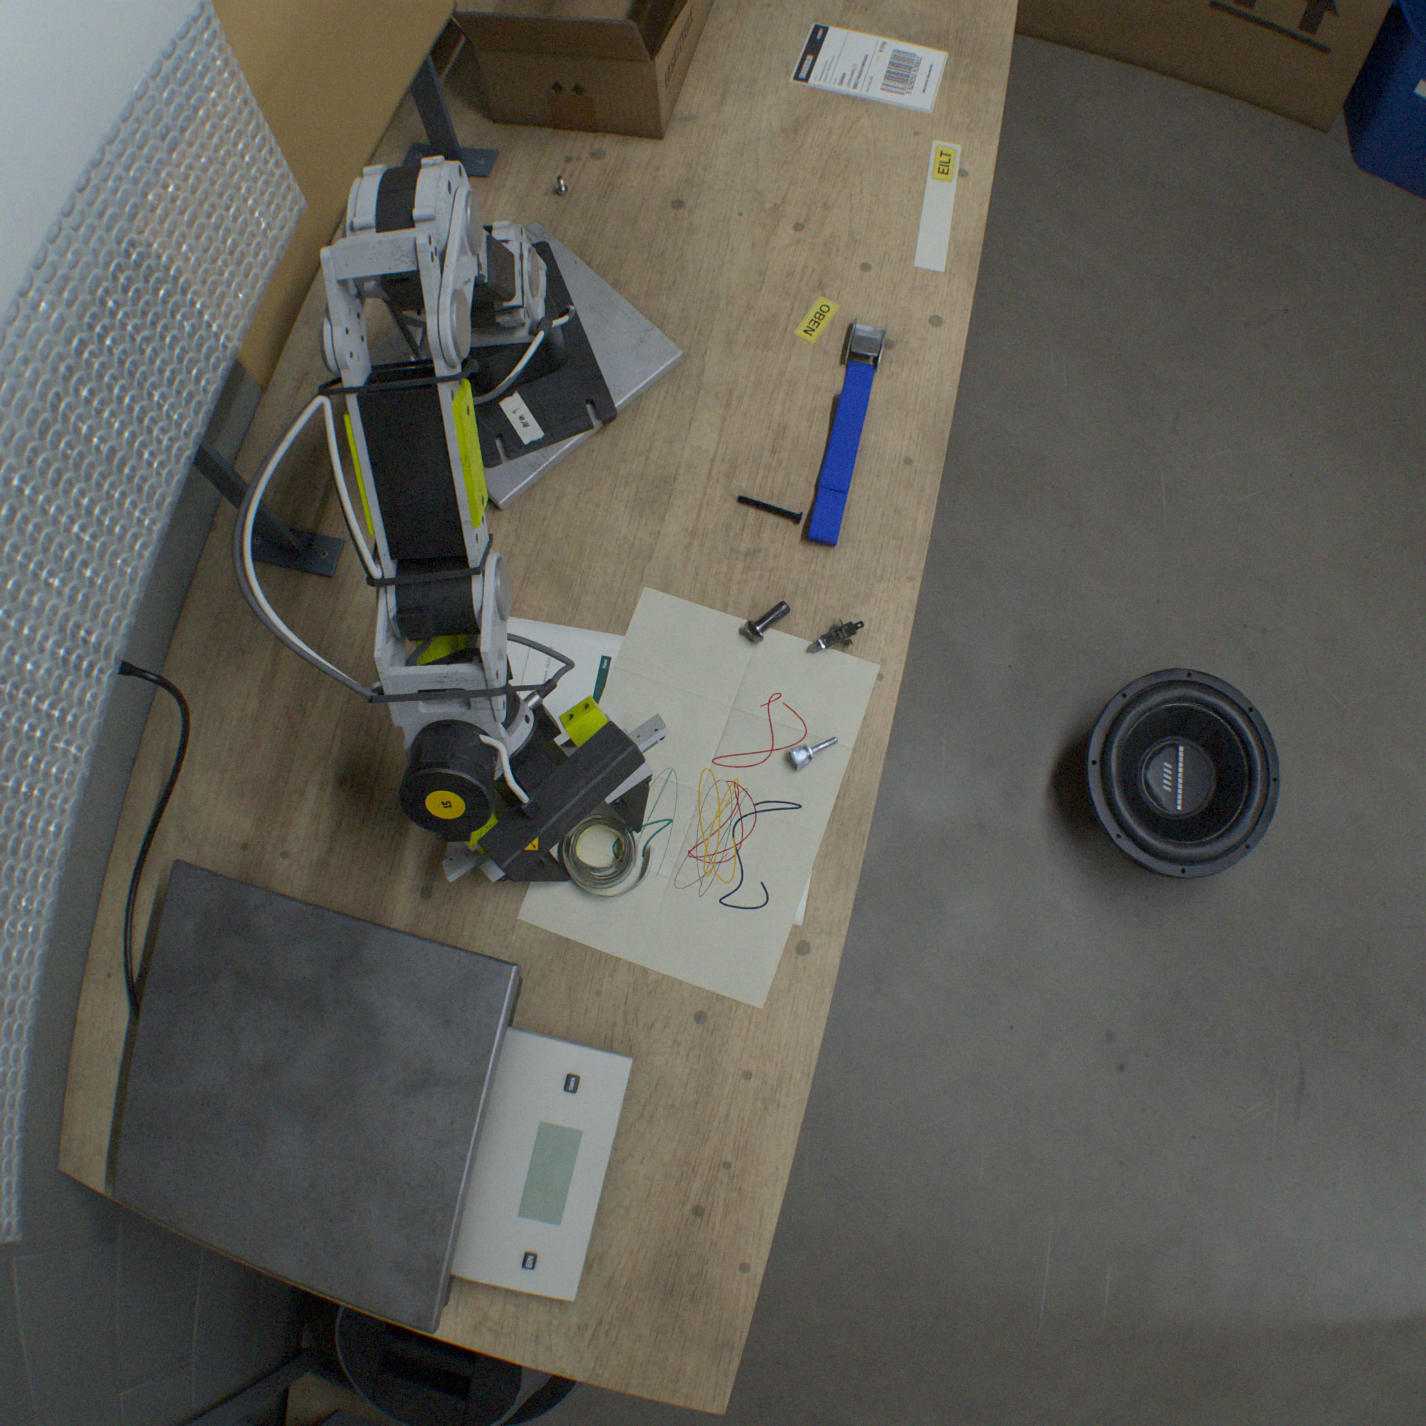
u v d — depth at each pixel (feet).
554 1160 2.808
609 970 3.050
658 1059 2.989
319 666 2.343
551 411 3.361
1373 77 6.496
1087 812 6.076
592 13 3.875
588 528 3.357
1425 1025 5.699
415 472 2.267
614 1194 2.900
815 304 3.527
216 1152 2.696
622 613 3.292
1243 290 6.875
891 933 5.947
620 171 3.680
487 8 3.361
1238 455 6.576
